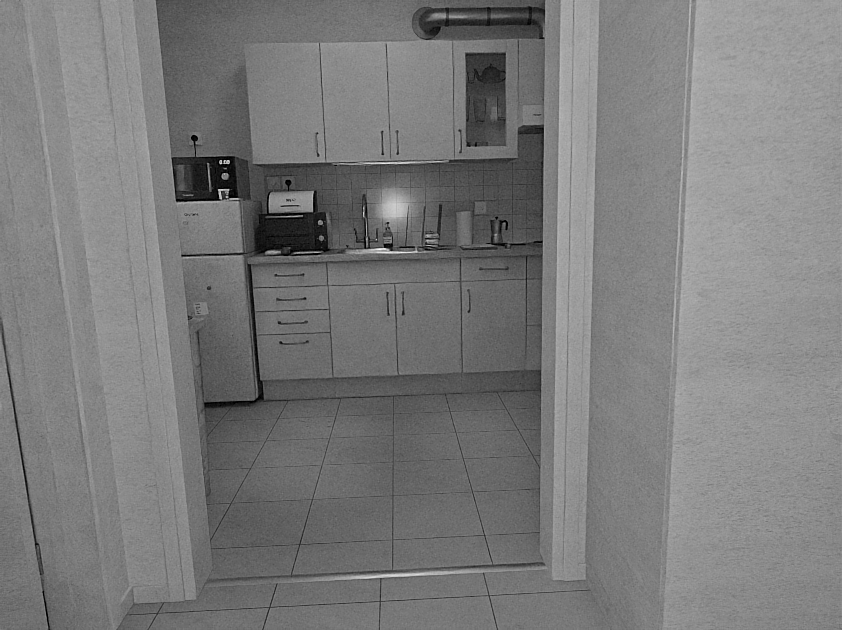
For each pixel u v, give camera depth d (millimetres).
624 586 1513
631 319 1408
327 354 3593
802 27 1083
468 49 3559
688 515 1252
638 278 1359
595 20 1555
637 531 1416
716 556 1273
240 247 3402
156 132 1613
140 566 1776
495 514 2249
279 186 3940
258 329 3546
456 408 3455
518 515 2237
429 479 2556
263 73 3531
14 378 1505
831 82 1103
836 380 1212
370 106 3593
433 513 2269
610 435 1577
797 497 1256
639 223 1343
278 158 3623
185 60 3796
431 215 4037
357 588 1830
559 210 1635
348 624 1672
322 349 3586
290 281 3503
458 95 3604
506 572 1890
